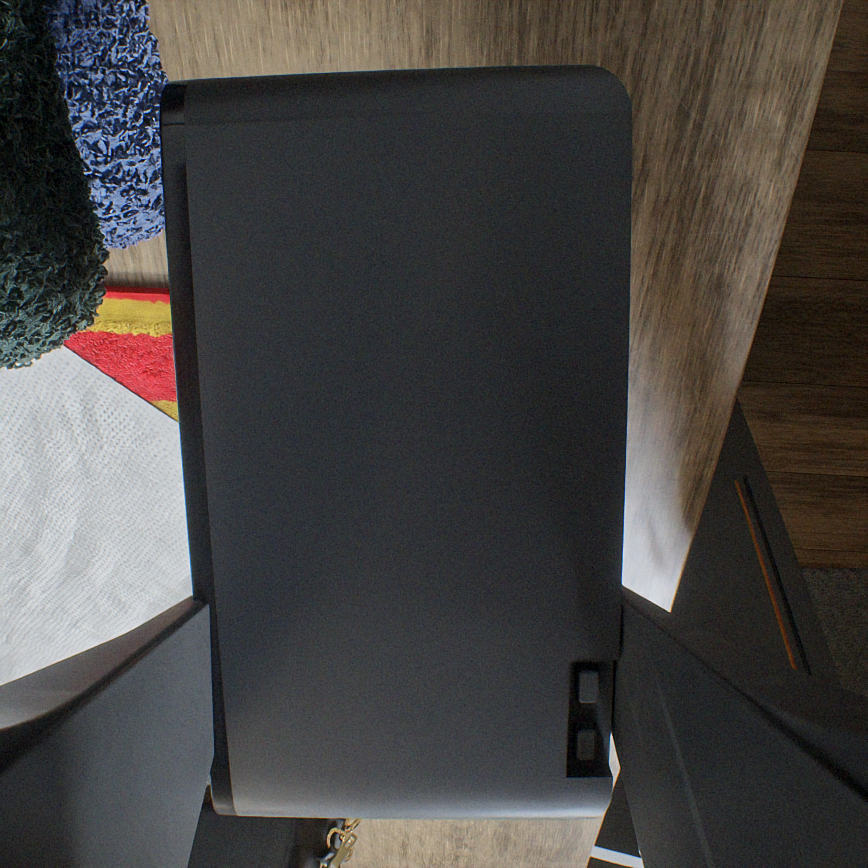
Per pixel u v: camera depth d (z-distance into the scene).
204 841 0.442
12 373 0.271
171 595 0.339
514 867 0.484
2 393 0.278
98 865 0.085
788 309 1.195
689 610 0.818
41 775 0.072
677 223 0.215
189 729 0.117
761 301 0.227
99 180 0.177
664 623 0.111
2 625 0.372
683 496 0.277
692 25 0.184
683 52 0.188
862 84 0.982
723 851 0.087
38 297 0.144
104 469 0.295
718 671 0.090
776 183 0.205
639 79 0.193
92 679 0.088
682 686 0.099
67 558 0.332
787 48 0.184
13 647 0.383
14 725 0.070
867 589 1.544
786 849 0.072
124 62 0.176
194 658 0.119
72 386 0.272
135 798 0.096
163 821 0.106
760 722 0.077
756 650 0.810
